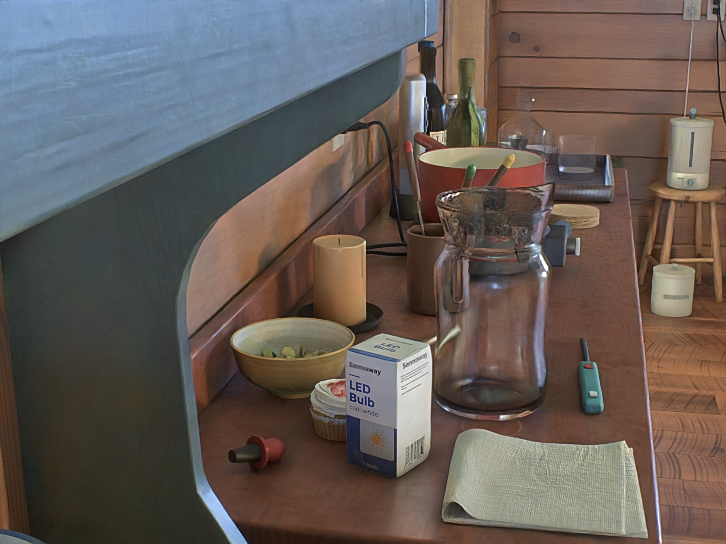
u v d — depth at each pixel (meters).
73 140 0.210
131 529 0.809
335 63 0.416
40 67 0.196
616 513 0.944
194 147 0.276
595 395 1.164
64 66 0.205
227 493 0.994
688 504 2.777
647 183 4.680
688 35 4.479
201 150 0.715
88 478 0.805
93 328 0.768
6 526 0.794
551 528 0.926
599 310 1.500
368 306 1.485
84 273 0.758
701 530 2.650
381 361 0.996
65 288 0.764
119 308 0.760
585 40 4.569
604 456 1.053
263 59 0.327
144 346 0.764
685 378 3.604
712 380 3.585
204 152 0.715
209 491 0.803
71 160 0.210
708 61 4.492
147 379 0.771
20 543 0.471
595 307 1.513
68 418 0.794
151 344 0.762
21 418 0.802
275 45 0.338
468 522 0.937
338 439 1.100
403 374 0.998
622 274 1.667
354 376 1.019
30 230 0.757
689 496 2.818
